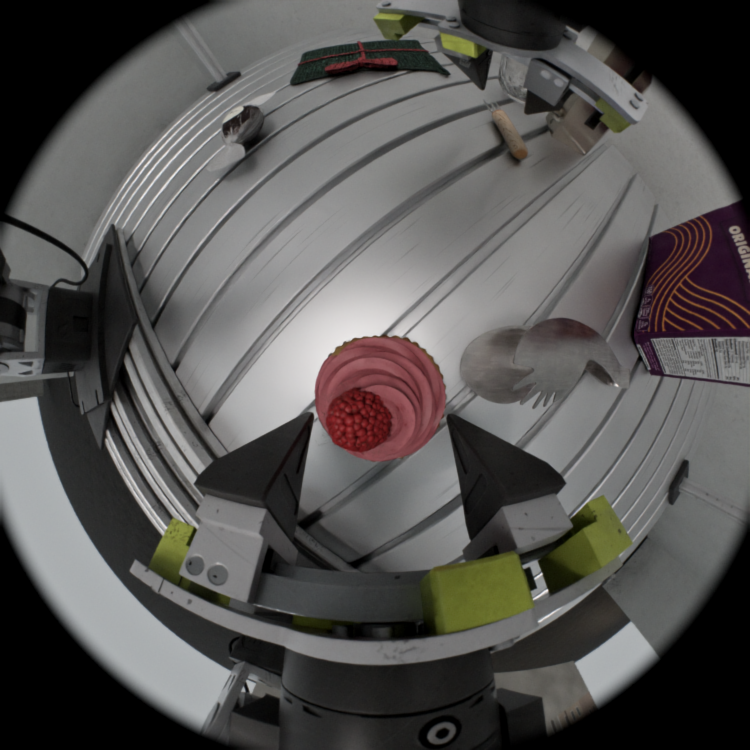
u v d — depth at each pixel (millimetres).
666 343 80
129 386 142
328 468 140
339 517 142
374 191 127
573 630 870
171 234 140
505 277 125
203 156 133
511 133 100
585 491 128
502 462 66
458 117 122
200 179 135
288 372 138
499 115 99
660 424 116
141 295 146
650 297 94
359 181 127
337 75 116
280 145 128
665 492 116
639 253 109
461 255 126
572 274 131
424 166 123
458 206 124
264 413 141
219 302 150
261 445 74
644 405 119
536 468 60
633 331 117
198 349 143
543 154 112
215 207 135
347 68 104
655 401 116
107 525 1273
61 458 1475
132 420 127
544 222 119
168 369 140
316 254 132
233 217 135
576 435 127
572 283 121
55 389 1264
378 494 139
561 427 128
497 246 135
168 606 1333
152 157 139
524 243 122
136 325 125
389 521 140
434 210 125
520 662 955
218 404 157
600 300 119
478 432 89
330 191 129
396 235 128
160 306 145
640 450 121
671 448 114
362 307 133
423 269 129
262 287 136
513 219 130
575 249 118
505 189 120
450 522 137
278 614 103
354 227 130
